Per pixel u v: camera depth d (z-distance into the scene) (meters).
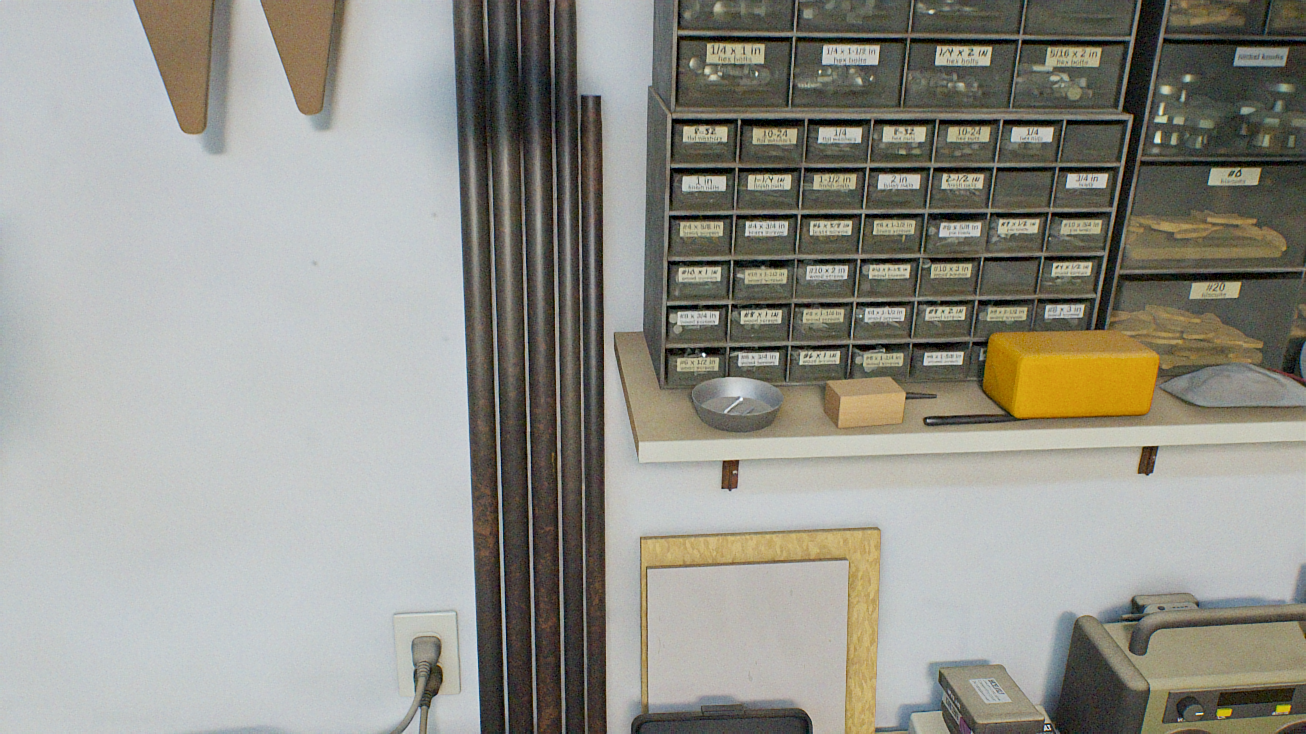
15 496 1.169
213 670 1.278
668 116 0.944
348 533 1.231
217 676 1.282
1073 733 1.310
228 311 1.120
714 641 1.282
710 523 1.281
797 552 1.290
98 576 1.216
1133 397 0.993
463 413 1.193
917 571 1.340
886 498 1.296
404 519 1.233
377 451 1.198
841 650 1.303
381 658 1.298
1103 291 1.071
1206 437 1.004
